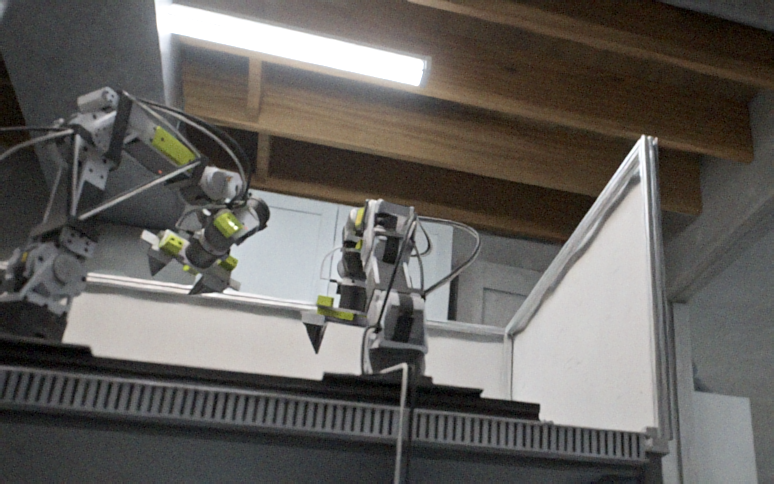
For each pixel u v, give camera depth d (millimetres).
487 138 3351
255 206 1635
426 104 3322
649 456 1300
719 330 4435
